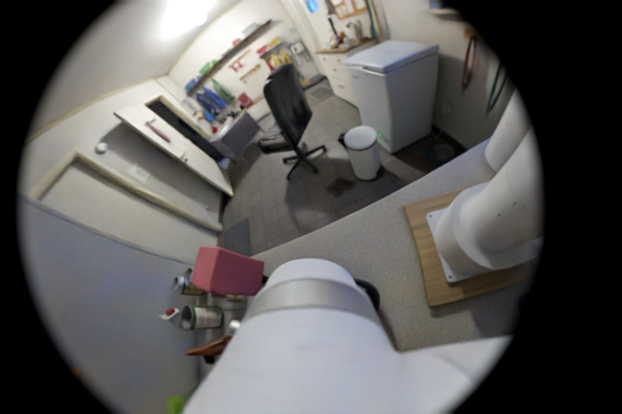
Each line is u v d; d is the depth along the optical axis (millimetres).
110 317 221
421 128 932
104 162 944
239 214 2083
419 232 209
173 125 3268
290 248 366
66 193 607
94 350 143
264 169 2241
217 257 224
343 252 290
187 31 1381
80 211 697
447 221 146
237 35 1984
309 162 1625
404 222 242
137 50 901
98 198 874
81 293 183
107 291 247
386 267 229
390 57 579
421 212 219
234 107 3340
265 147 1459
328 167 1568
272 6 1587
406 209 240
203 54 2142
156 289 382
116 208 1019
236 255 257
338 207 1301
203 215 1985
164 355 282
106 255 285
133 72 1183
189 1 783
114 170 1026
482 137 513
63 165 572
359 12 722
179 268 498
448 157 802
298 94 1088
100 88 826
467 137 644
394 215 259
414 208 230
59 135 532
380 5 520
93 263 242
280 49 2354
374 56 679
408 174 1029
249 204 2053
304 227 1411
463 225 122
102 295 230
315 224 1359
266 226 1690
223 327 358
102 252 277
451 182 204
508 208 54
